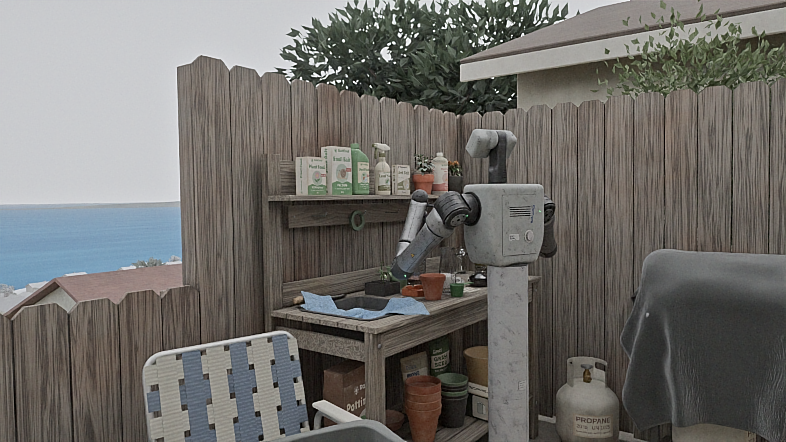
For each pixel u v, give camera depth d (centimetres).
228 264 206.4
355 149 239.3
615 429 270.0
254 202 215.8
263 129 219.1
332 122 250.4
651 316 217.1
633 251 286.2
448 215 194.0
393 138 287.3
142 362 180.0
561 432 276.8
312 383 242.1
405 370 266.7
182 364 161.9
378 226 278.4
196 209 196.4
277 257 215.1
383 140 280.6
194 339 195.1
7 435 149.7
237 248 209.6
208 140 199.0
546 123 310.0
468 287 261.1
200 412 161.6
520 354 202.8
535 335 293.0
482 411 258.7
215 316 202.1
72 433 163.8
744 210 255.8
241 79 210.3
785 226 246.7
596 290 297.0
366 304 235.5
